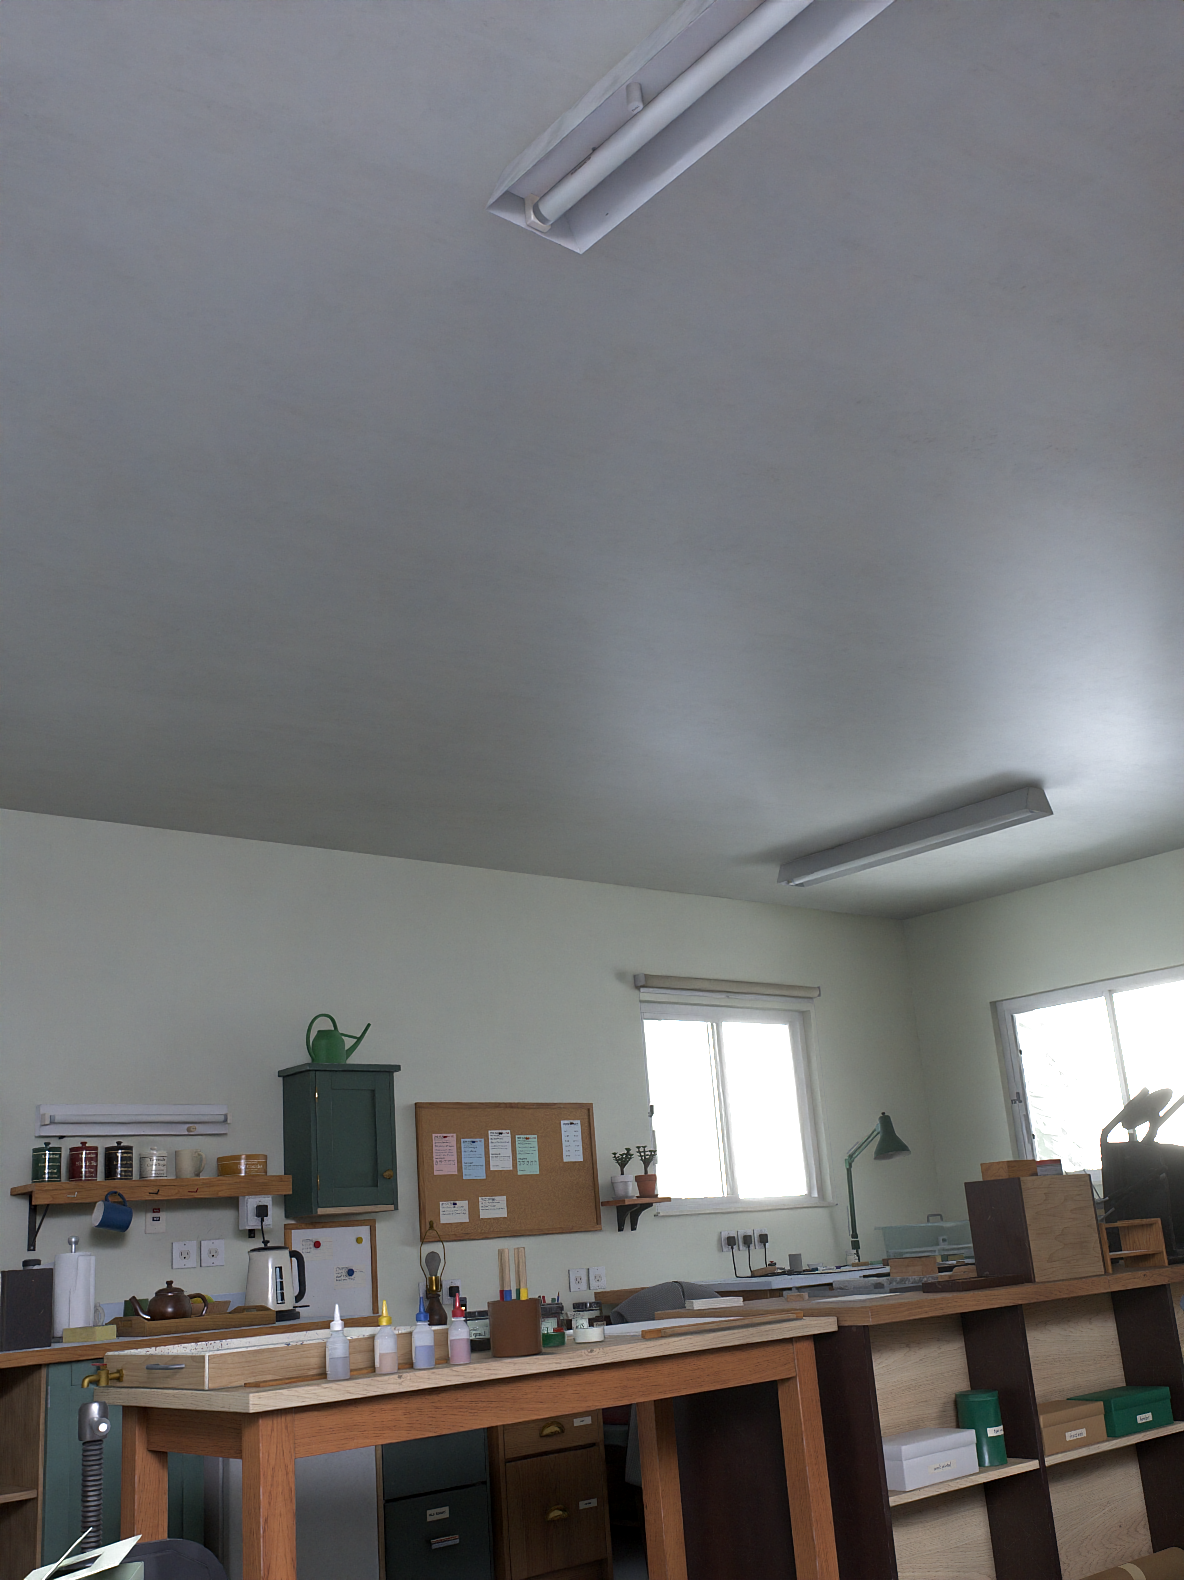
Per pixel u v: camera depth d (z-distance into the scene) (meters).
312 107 2.066
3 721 4.203
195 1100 5.123
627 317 2.588
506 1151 5.871
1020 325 2.698
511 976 6.136
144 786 4.846
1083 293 2.618
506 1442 4.825
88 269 2.361
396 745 4.641
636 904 6.693
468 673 4.112
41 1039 4.842
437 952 5.931
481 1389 2.812
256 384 2.700
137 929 5.152
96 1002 4.991
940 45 2.041
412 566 3.454
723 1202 6.623
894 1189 7.295
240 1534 4.138
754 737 4.821
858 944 7.612
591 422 2.908
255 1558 2.474
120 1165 4.750
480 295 2.498
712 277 2.497
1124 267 2.554
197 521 3.174
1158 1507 4.091
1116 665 4.426
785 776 5.258
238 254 2.353
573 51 2.004
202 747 4.530
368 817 5.367
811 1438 3.305
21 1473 3.973
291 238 2.325
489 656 4.007
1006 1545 3.654
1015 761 5.287
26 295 2.411
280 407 2.778
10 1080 4.746
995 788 5.601
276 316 2.513
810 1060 7.205
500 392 2.784
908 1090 7.561
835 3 1.894
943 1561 3.563
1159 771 5.543
